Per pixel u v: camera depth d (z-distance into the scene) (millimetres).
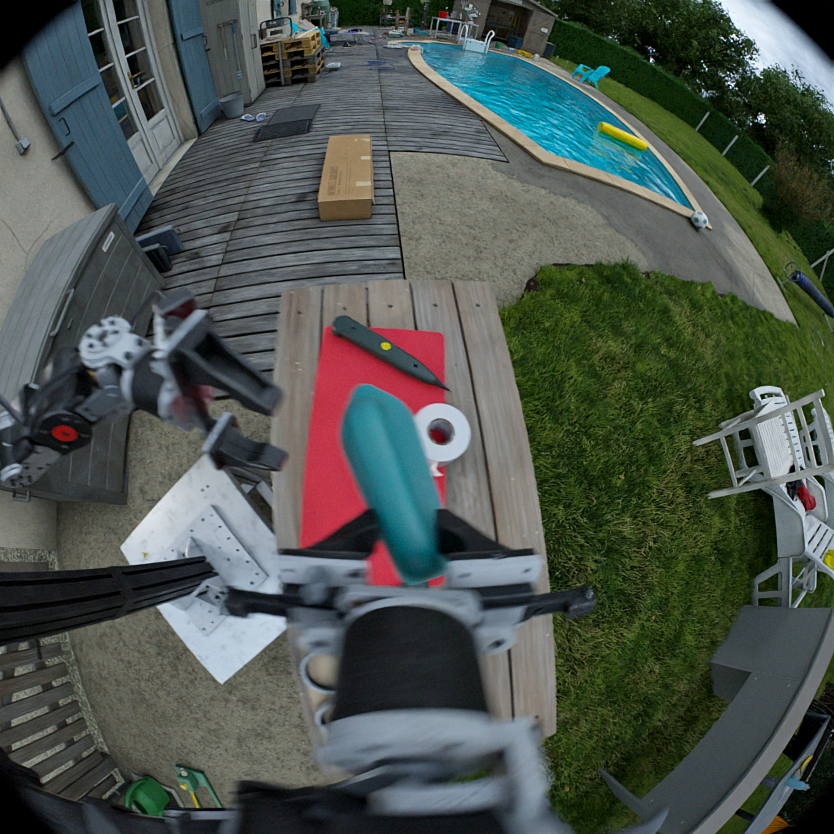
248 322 1301
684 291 1810
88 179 781
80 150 607
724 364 1661
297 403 488
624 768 838
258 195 1576
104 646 765
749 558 1245
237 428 292
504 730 63
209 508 638
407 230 1585
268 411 193
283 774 742
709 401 1538
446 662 79
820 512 1035
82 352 171
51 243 643
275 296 1362
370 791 59
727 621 1137
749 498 1342
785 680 484
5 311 532
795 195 3054
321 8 3323
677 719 926
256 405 190
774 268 2938
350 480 461
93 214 703
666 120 5710
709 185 3363
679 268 1953
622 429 1360
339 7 4613
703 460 1417
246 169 1673
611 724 920
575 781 825
